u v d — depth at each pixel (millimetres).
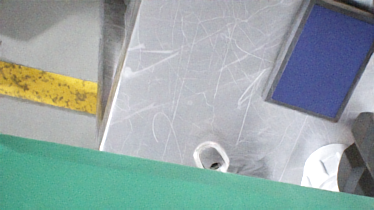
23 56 1697
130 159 98
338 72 724
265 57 725
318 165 736
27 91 1736
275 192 99
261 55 724
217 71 728
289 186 102
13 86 1728
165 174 96
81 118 1779
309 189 103
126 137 752
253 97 744
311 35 704
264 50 722
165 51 714
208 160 772
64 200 86
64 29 1676
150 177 94
